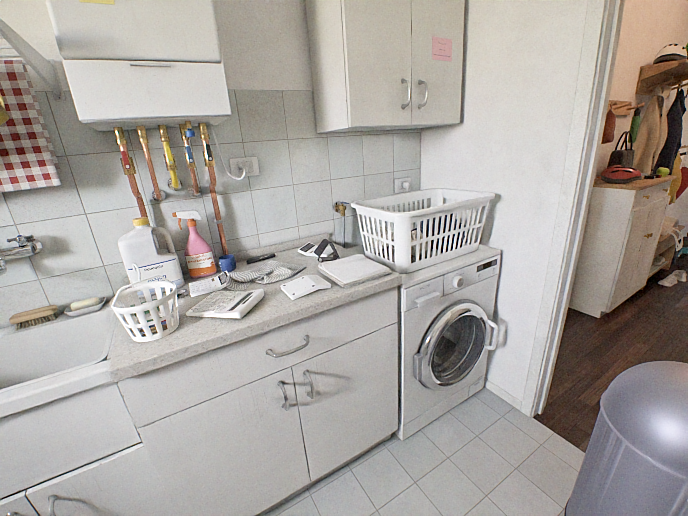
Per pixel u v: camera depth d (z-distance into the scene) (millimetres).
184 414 853
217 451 940
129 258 1017
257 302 974
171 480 886
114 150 1053
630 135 2194
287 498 1228
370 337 1147
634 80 2273
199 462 918
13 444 725
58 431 771
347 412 1195
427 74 1275
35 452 755
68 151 990
